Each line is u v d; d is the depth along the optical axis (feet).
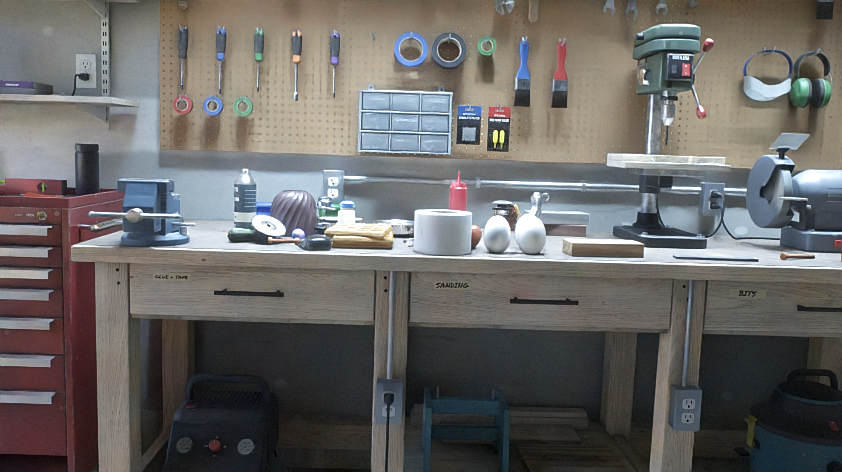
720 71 8.353
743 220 8.630
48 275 6.956
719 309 6.549
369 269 6.219
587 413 8.851
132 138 8.392
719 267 6.273
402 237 7.433
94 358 7.572
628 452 7.988
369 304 6.484
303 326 8.669
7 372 7.051
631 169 7.697
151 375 8.700
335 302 6.476
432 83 8.308
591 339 8.752
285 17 8.198
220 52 8.063
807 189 7.333
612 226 8.608
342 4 8.194
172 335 8.278
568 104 8.362
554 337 8.741
